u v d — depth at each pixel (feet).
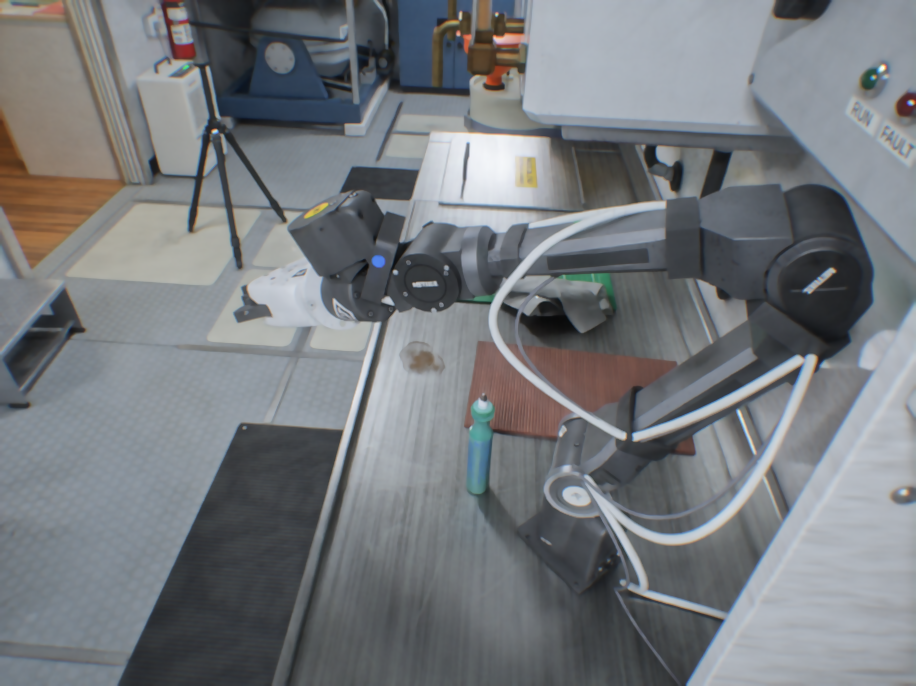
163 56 10.917
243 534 5.420
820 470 0.875
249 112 12.433
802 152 2.184
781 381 1.512
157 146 10.529
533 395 2.799
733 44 1.870
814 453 1.980
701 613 2.044
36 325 7.461
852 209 1.861
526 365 2.956
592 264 1.487
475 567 2.149
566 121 2.064
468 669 1.886
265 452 6.131
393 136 12.582
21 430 6.278
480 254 1.568
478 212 4.165
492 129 8.134
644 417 1.728
